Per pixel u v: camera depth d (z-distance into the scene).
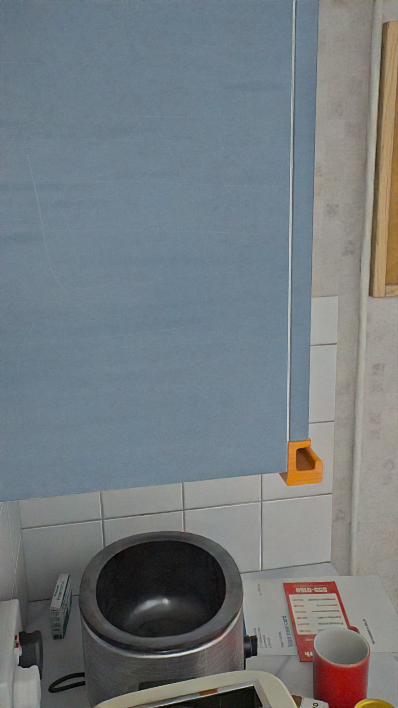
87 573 1.016
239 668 0.958
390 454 1.312
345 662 1.020
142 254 0.483
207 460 0.536
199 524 1.268
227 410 0.528
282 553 1.319
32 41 0.434
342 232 1.175
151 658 0.863
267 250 0.499
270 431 0.539
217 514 1.269
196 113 0.464
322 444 1.271
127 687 0.882
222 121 0.469
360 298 1.185
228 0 0.449
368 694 1.010
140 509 1.237
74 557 1.238
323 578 1.289
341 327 1.222
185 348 0.508
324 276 1.190
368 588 1.257
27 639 0.796
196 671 0.879
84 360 0.496
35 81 0.441
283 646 1.112
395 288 1.198
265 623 1.168
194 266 0.492
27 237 0.465
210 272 0.496
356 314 1.221
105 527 1.234
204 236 0.488
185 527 1.264
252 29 0.457
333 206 1.160
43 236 0.467
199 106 0.464
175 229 0.483
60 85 0.444
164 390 0.514
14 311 0.477
